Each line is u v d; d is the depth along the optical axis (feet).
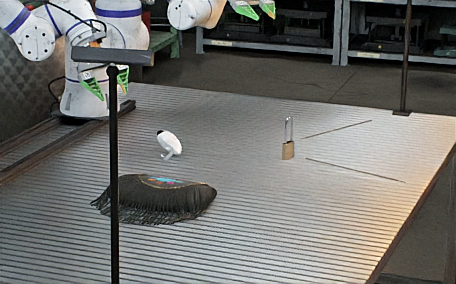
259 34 28.601
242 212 10.363
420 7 29.230
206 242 9.671
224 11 28.897
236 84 26.054
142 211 10.318
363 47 27.926
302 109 13.718
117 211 8.243
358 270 9.170
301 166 11.653
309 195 10.837
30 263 9.217
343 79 26.652
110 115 8.034
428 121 13.289
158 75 26.735
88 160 11.717
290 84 26.132
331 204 10.601
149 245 9.609
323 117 13.381
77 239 9.718
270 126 12.993
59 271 9.057
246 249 9.540
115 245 8.308
